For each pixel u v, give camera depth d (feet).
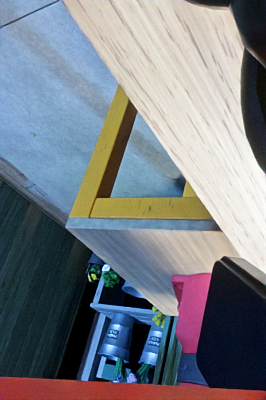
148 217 1.608
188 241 1.559
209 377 0.317
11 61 4.512
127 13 0.458
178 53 0.488
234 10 0.196
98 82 4.443
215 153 0.640
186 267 1.812
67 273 8.577
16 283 7.403
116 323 7.265
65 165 6.234
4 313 7.134
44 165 6.408
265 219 0.778
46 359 7.912
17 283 7.422
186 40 0.469
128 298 10.626
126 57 0.515
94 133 5.299
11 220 7.397
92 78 4.413
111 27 0.481
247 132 0.264
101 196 1.839
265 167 0.253
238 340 0.280
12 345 7.238
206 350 0.330
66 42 4.060
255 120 0.256
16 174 6.986
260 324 0.255
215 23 0.440
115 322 7.287
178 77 0.522
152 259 1.835
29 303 7.635
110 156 1.914
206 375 0.323
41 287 7.920
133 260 1.914
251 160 0.632
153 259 1.832
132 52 0.505
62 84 4.625
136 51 0.502
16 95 5.025
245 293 0.280
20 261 7.515
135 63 0.520
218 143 0.616
